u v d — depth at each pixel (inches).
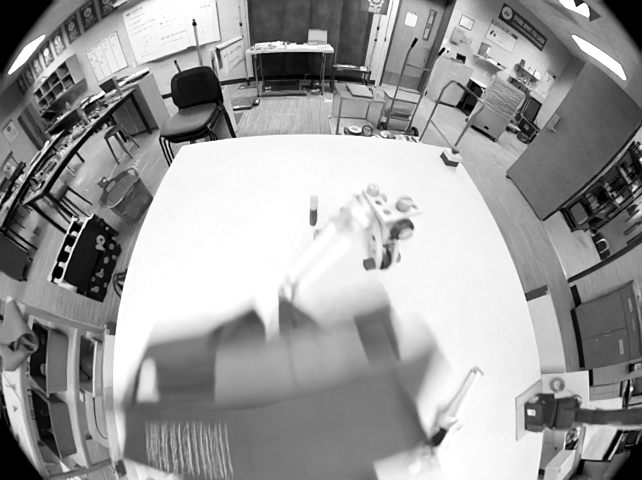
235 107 86.61
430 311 17.91
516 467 8.14
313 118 86.69
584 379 17.60
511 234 64.23
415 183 26.35
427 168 28.51
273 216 21.57
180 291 16.59
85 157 70.93
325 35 81.97
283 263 19.09
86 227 31.62
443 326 17.23
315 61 98.65
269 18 69.17
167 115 84.09
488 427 11.83
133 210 48.84
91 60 43.87
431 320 17.48
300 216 21.85
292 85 101.91
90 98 67.53
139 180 47.87
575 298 50.64
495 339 16.61
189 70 40.97
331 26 77.94
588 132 33.00
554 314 36.54
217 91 48.01
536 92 98.91
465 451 10.78
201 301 16.46
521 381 14.01
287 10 66.26
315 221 20.53
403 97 71.17
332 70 100.15
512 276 20.60
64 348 15.73
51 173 24.54
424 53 101.65
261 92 101.86
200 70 41.98
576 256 65.13
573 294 52.10
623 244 51.44
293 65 100.27
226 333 2.46
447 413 12.35
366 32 81.95
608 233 66.96
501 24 58.04
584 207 66.56
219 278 17.72
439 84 109.21
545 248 63.64
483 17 58.98
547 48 55.28
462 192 26.89
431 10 69.39
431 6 66.61
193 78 43.40
